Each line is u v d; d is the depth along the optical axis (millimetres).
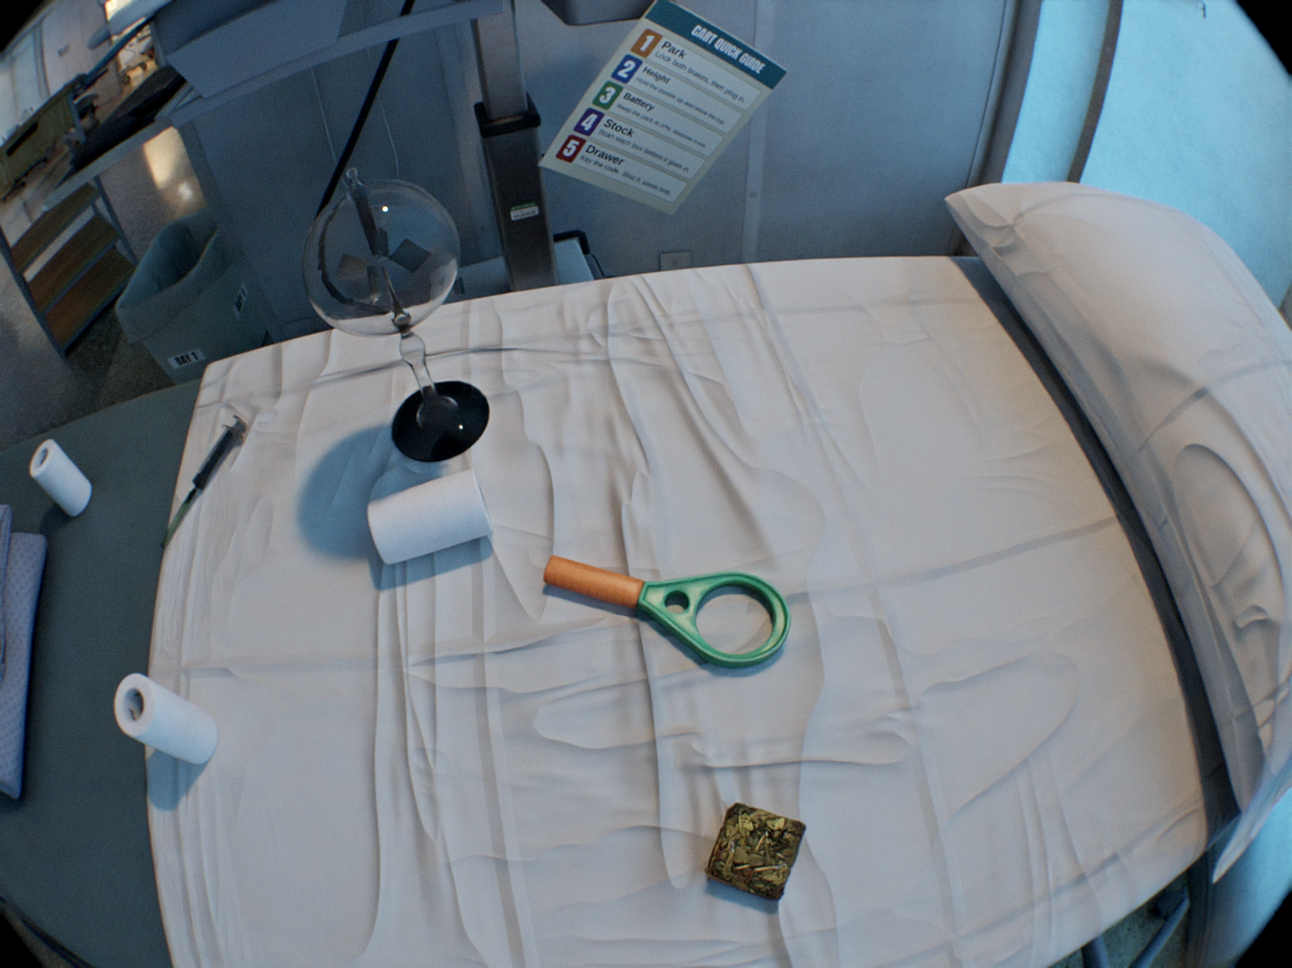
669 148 797
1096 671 366
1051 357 487
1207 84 500
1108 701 353
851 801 340
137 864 294
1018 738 349
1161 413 359
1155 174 762
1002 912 283
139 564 438
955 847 315
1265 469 285
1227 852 232
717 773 356
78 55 3796
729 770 356
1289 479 270
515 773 358
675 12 624
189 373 1321
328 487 471
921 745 355
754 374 517
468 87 1047
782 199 1390
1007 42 1002
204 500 469
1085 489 449
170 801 328
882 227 1484
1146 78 659
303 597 421
